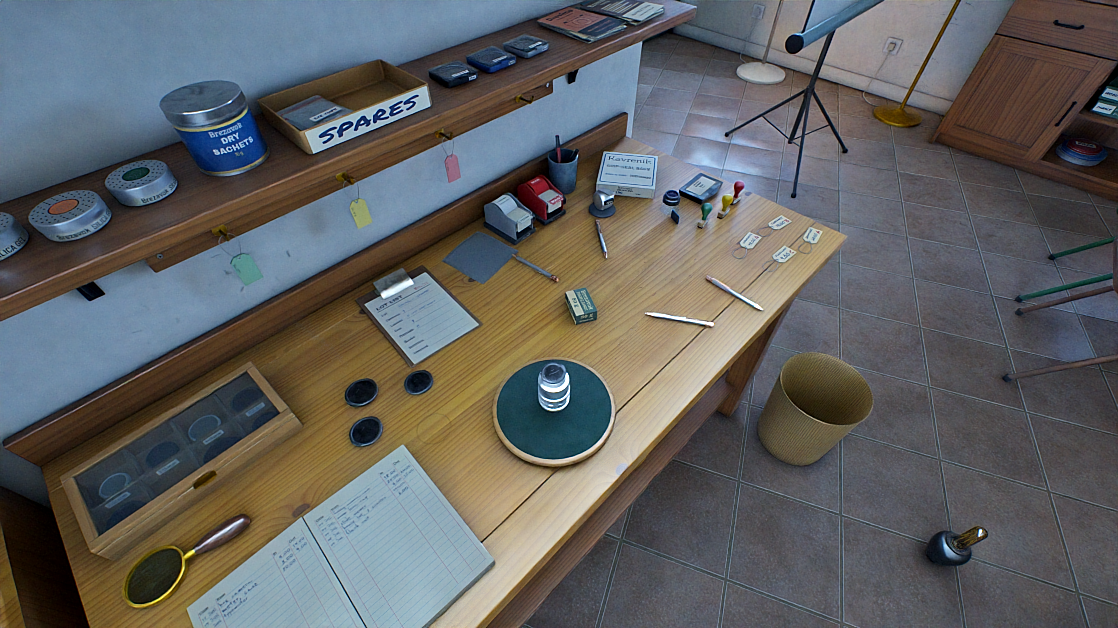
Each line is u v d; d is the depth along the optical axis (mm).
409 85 790
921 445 1646
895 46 3134
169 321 839
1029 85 2485
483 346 951
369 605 644
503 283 1066
